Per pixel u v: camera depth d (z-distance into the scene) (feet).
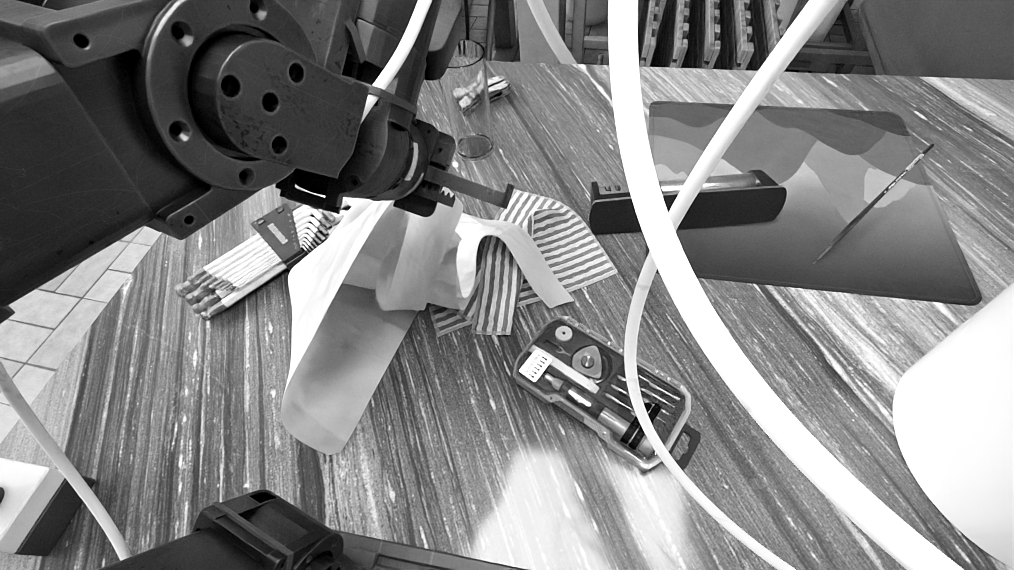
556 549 1.326
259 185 0.514
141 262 2.047
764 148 2.178
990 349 1.104
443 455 1.494
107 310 1.911
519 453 1.482
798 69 6.097
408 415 1.576
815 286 1.745
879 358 1.578
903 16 4.287
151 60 0.381
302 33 0.499
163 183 0.443
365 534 1.381
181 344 1.795
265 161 0.510
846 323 1.658
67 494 1.439
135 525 1.438
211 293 1.842
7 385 0.623
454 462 1.480
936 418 1.258
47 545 1.398
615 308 1.756
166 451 1.563
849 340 1.621
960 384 1.183
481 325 1.744
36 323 5.105
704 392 1.553
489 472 1.456
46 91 0.339
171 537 1.412
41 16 0.335
